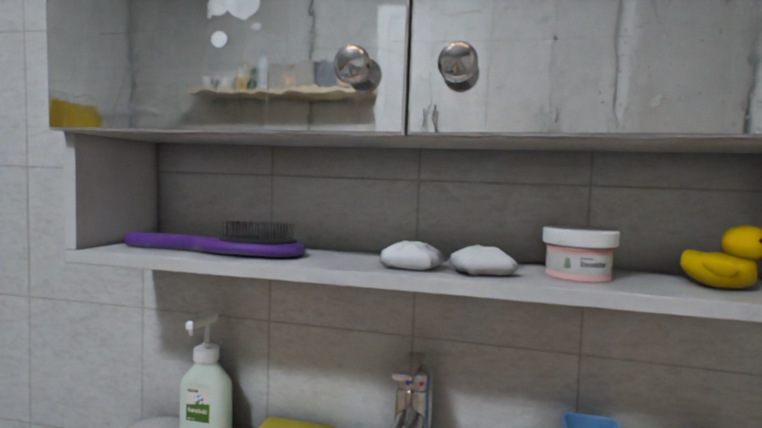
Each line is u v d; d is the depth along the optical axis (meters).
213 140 0.595
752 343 0.536
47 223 0.742
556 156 0.570
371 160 0.621
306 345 0.657
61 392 0.755
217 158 0.671
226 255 0.559
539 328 0.586
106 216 0.604
